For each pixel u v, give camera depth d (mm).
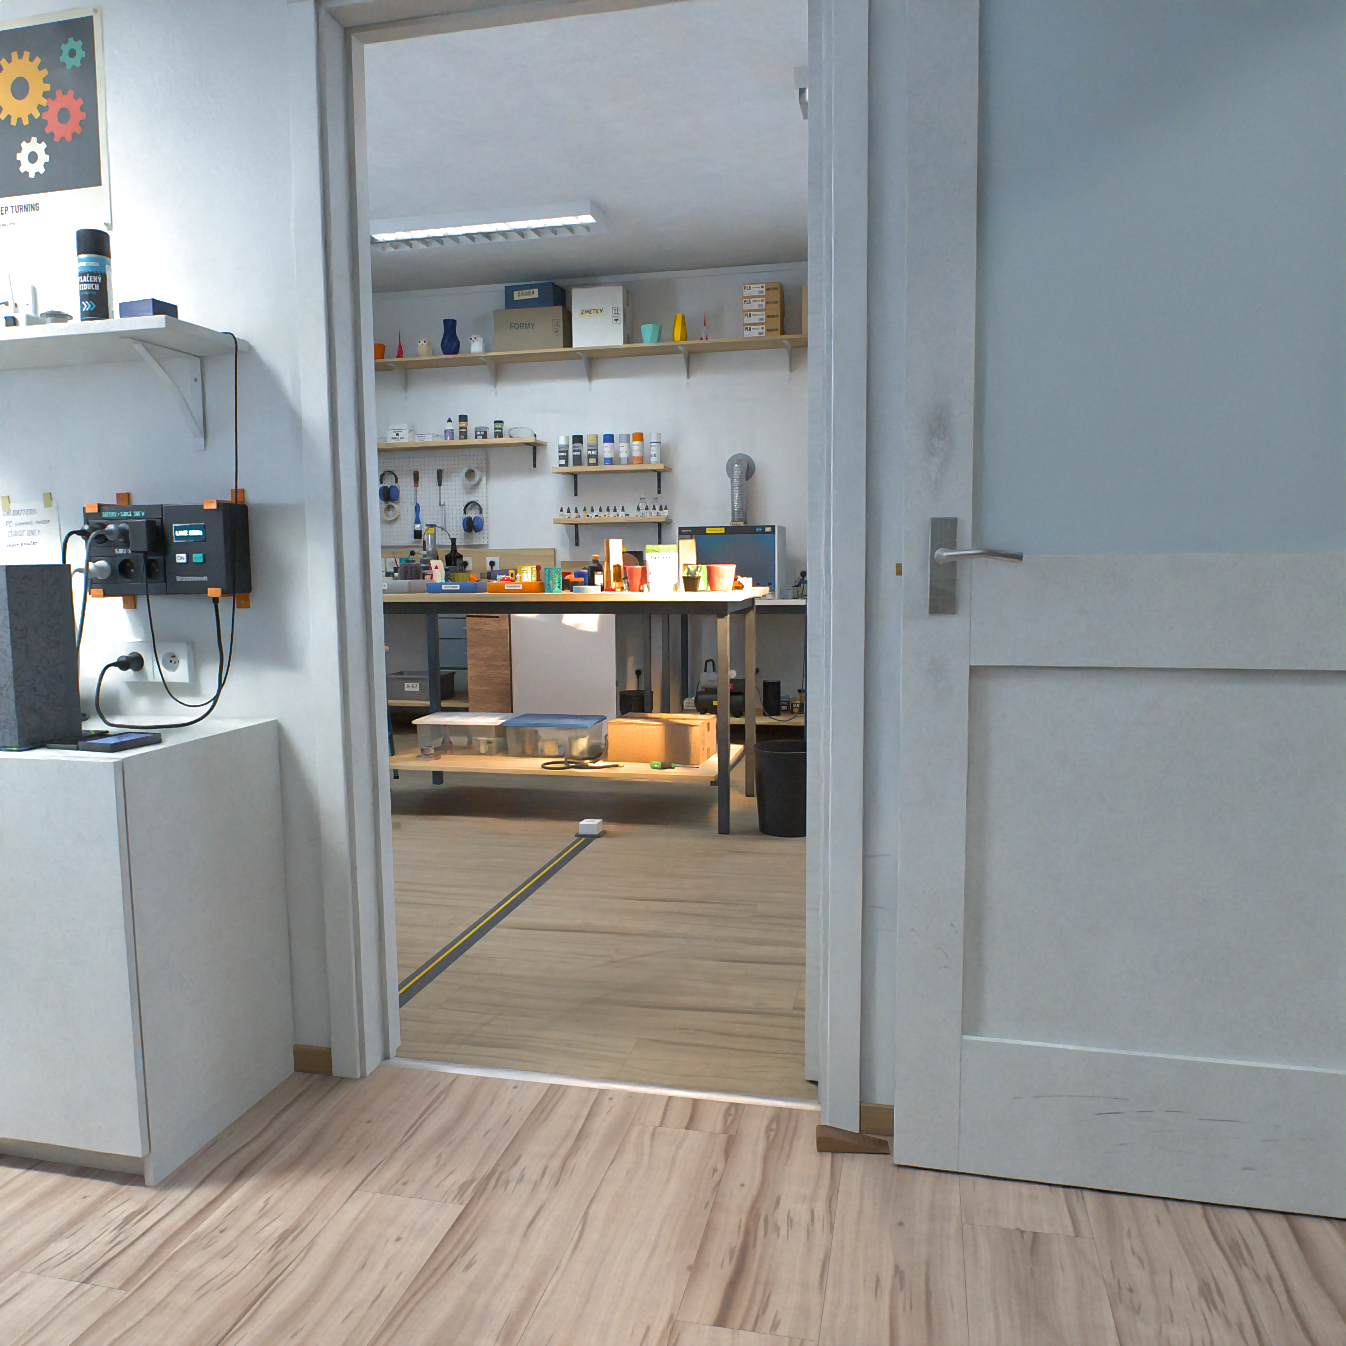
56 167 2111
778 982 2640
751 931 3005
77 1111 1781
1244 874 1644
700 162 4621
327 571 2057
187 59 2024
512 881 3501
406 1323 1460
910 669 1729
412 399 6819
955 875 1745
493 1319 1467
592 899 3306
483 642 5374
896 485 1814
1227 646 1604
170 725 2014
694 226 5516
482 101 3975
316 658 2082
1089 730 1681
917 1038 1790
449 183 4839
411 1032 2378
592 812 4452
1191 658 1619
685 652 6516
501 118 4132
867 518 1830
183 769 1851
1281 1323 1432
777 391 6300
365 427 2108
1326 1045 1639
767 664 6486
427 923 3100
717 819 4308
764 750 4194
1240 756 1628
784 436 6319
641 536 6578
